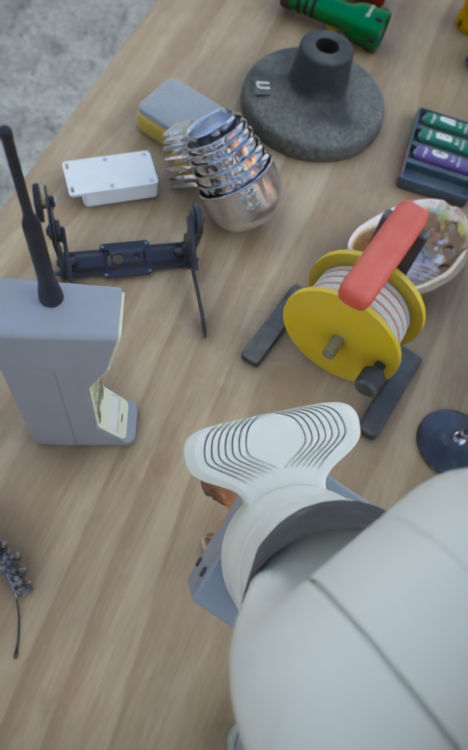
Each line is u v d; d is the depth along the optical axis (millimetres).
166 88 736
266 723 143
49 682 490
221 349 632
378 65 841
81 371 444
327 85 724
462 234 689
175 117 717
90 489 558
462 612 139
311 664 142
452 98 828
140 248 655
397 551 155
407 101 816
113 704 488
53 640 503
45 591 518
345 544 228
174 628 516
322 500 255
